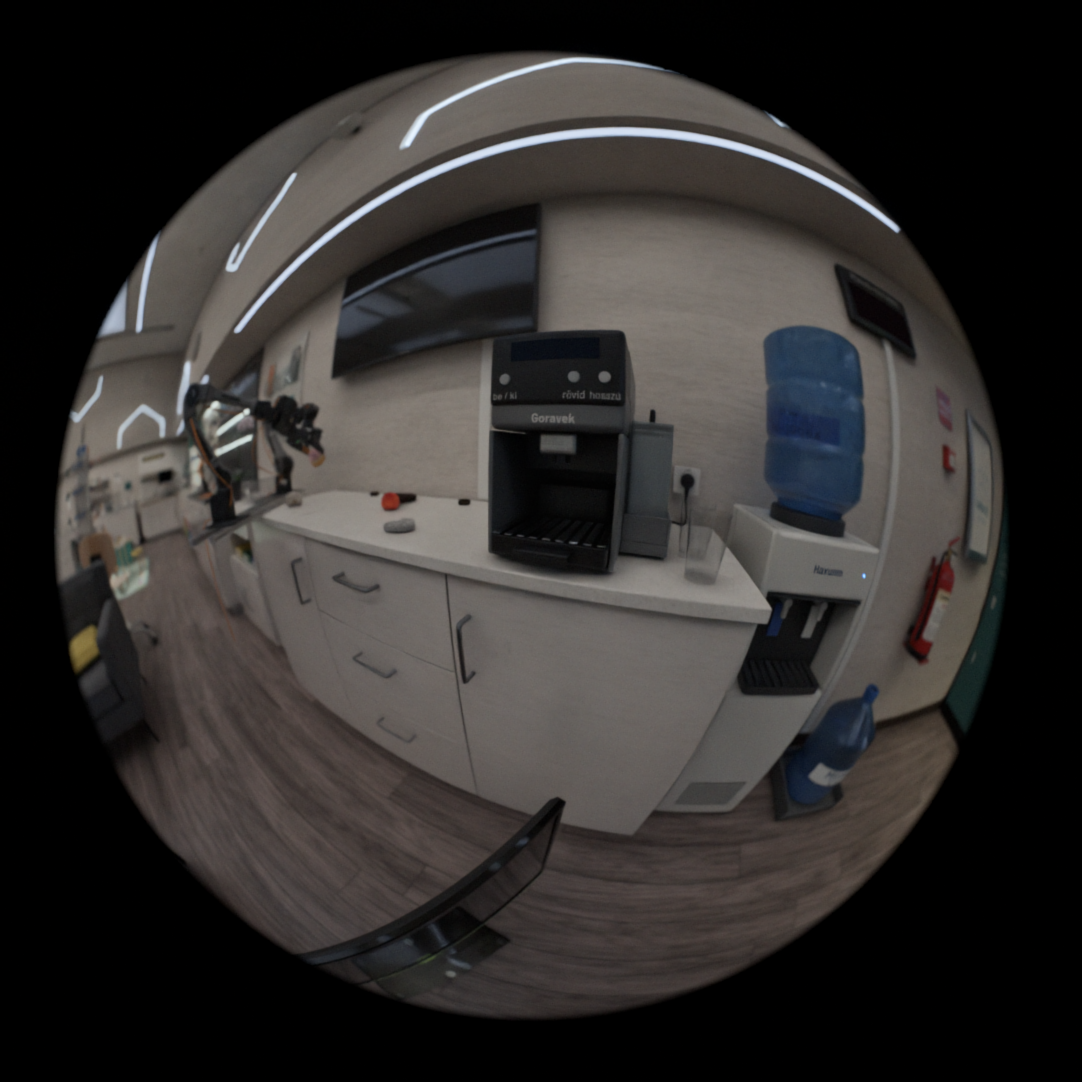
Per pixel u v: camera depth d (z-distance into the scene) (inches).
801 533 16.59
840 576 15.23
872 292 10.36
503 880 10.61
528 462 23.26
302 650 35.26
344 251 30.23
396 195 19.91
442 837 24.08
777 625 20.61
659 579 17.25
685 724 17.01
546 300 30.46
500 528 19.66
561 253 27.77
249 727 29.93
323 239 24.32
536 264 27.11
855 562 14.43
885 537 20.19
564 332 14.68
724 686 15.47
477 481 39.60
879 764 14.72
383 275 33.73
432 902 6.24
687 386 28.11
